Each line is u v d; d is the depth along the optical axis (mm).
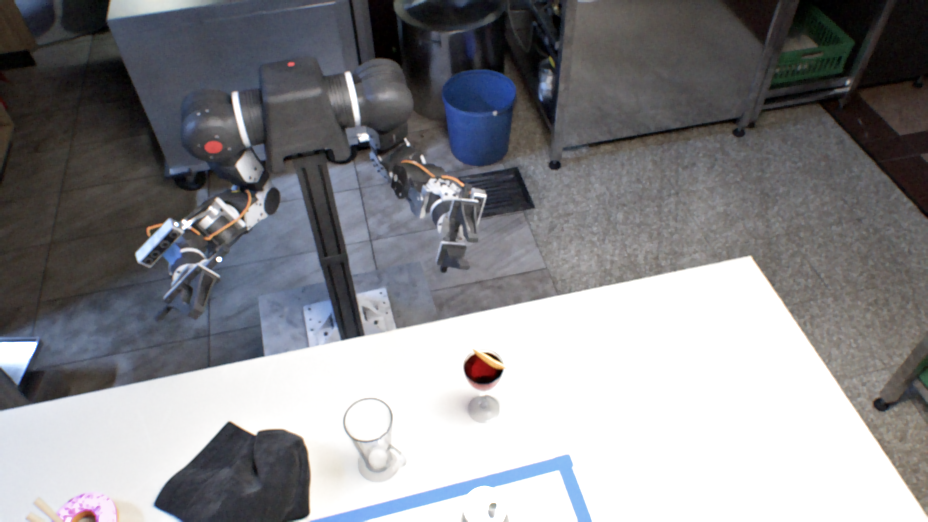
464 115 2726
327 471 1197
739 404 1263
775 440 1215
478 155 2886
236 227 1356
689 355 1334
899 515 1124
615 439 1224
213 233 1308
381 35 3611
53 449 1233
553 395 1284
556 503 1152
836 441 1211
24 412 1283
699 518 1130
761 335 1360
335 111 1247
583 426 1242
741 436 1222
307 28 2437
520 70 3139
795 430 1227
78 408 1287
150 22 2290
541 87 3021
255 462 1174
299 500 1130
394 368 1330
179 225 1201
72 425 1264
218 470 1195
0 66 3477
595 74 2616
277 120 1211
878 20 2792
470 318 1402
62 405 1291
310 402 1285
